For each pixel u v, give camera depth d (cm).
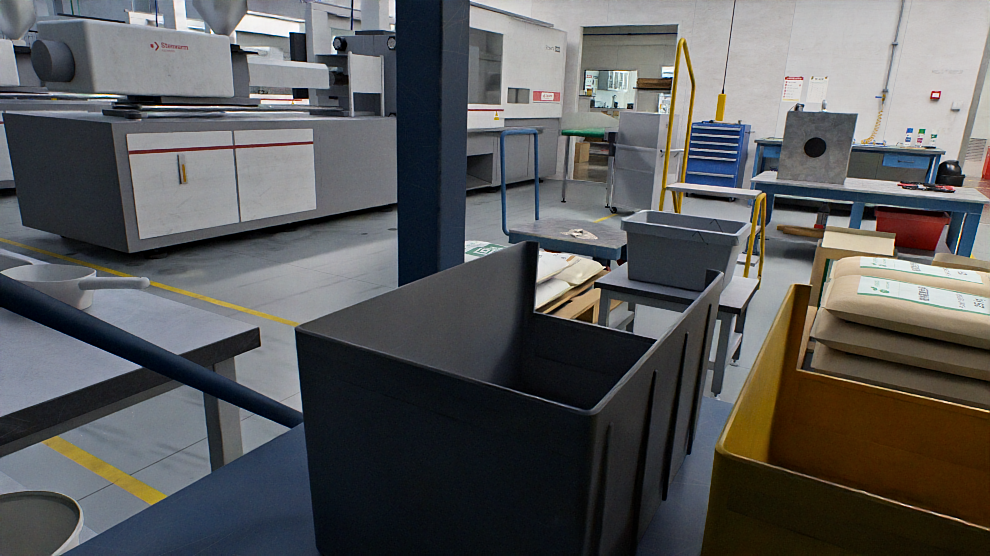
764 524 19.4
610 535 27.3
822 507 18.3
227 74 494.0
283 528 33.9
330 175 556.3
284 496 36.5
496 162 782.0
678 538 34.3
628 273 278.4
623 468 26.9
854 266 287.1
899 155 674.4
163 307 110.4
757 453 32.3
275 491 37.0
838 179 495.2
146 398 91.5
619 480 26.7
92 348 92.2
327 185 555.2
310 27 697.4
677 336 31.4
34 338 95.0
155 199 420.1
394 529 28.4
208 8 494.9
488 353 45.1
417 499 27.1
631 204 659.7
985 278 269.7
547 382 49.6
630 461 27.8
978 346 221.7
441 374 24.6
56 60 405.7
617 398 23.8
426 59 52.8
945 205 447.8
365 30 665.8
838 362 244.6
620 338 45.5
